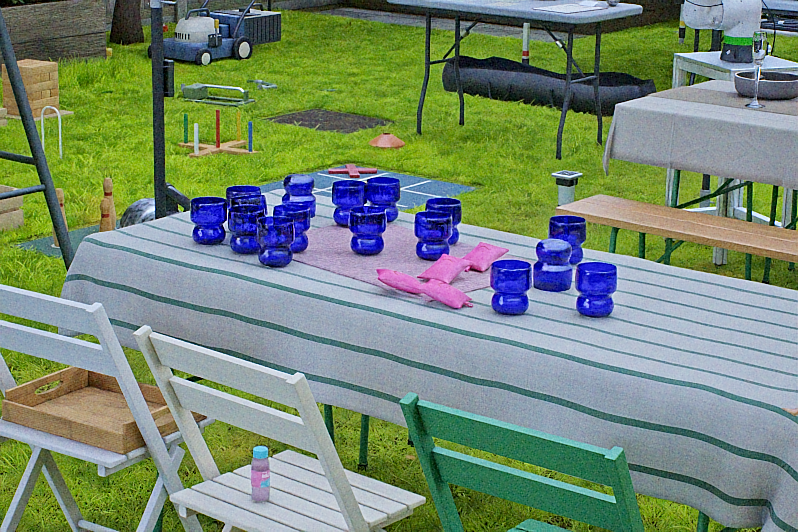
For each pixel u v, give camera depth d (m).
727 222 5.662
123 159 8.575
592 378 3.313
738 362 3.336
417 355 3.564
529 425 3.419
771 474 3.113
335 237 4.168
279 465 3.626
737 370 3.289
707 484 3.191
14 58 6.103
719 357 3.363
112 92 10.317
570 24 8.470
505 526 4.462
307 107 10.017
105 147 8.773
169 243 4.101
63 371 3.973
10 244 6.897
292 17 13.510
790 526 3.083
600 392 3.304
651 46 12.371
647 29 13.316
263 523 3.343
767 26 13.282
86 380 4.042
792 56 12.123
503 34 13.076
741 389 3.172
